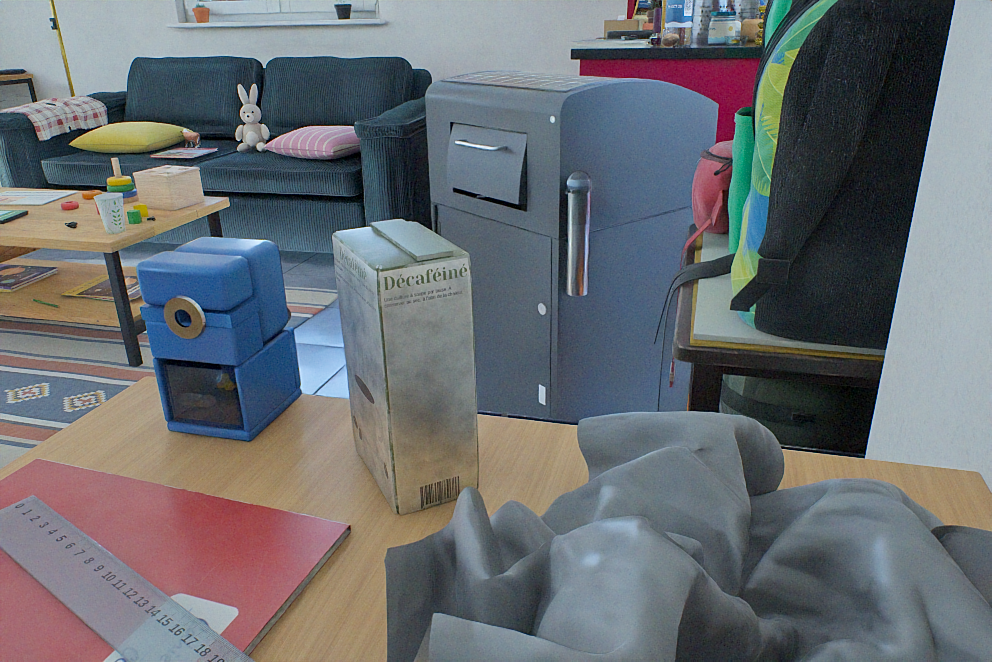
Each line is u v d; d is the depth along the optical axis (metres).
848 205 0.759
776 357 0.839
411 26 3.843
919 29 0.687
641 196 1.499
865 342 0.807
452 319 0.397
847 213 0.762
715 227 1.176
